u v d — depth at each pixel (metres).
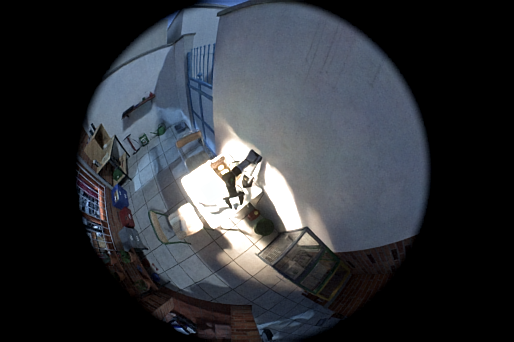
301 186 0.782
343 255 0.708
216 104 1.006
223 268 1.225
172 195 1.642
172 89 1.713
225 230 1.551
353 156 0.391
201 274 1.087
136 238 0.933
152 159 1.883
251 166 0.970
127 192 1.361
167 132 2.317
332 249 0.819
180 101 2.008
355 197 0.459
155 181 1.681
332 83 0.287
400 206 0.186
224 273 1.180
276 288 1.101
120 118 1.004
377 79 0.114
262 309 0.815
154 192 1.574
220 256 1.324
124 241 0.697
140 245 0.918
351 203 0.495
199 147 2.216
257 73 0.506
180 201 1.631
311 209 0.816
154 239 1.160
